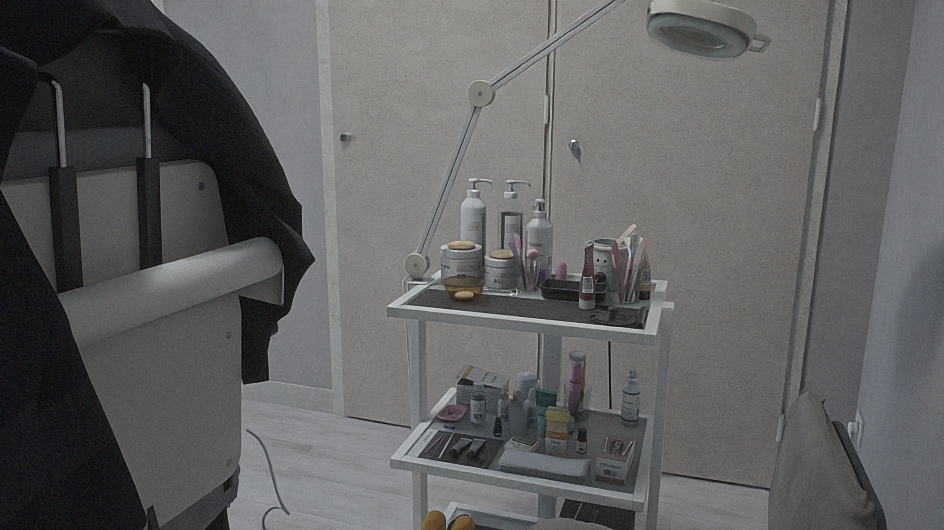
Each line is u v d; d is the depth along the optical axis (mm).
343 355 2827
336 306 2805
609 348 1922
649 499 1703
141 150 949
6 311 655
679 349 2370
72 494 710
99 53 849
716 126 2181
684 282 2315
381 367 2782
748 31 1407
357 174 2629
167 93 946
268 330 1203
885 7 2004
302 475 2466
